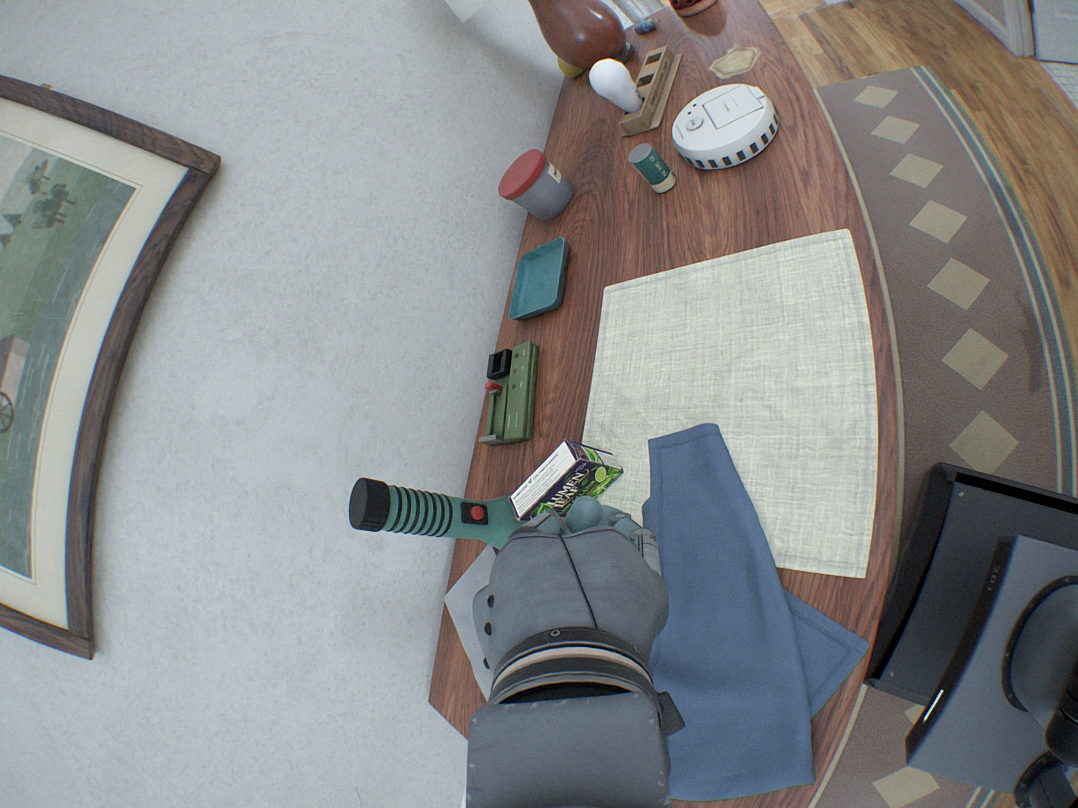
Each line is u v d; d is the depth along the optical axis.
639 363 0.388
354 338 0.457
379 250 0.481
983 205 0.534
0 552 0.115
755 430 0.284
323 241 0.426
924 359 0.673
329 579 0.411
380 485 0.318
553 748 0.073
